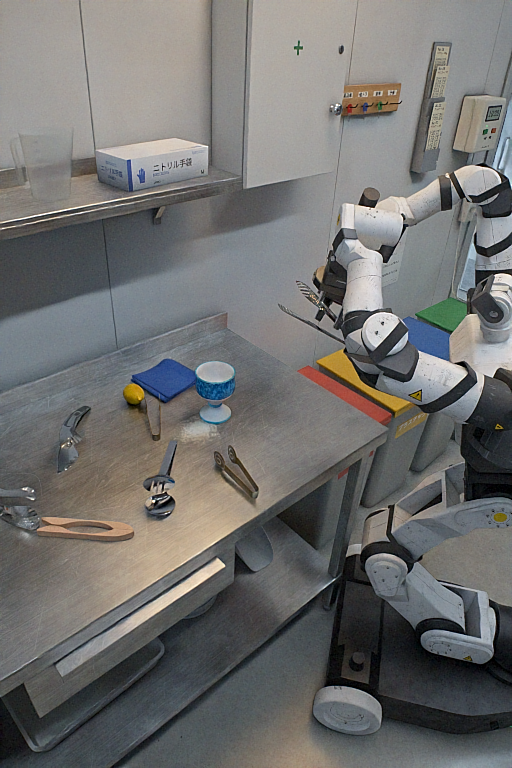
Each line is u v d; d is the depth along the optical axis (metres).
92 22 1.169
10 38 1.080
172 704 1.463
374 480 2.244
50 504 1.178
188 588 1.082
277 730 1.605
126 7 1.201
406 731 1.615
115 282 1.531
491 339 1.073
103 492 1.214
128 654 1.104
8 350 1.407
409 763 1.542
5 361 1.415
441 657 1.639
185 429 1.406
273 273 1.959
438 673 1.598
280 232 1.884
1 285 1.314
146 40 1.267
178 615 1.166
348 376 2.147
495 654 1.548
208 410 1.438
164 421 1.428
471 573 2.097
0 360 1.404
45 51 1.135
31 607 0.975
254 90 1.351
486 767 1.536
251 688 1.706
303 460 1.329
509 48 2.297
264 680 1.729
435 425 2.370
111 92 1.272
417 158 2.176
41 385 1.461
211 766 1.518
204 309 1.813
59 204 1.126
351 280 0.994
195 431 1.399
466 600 1.677
